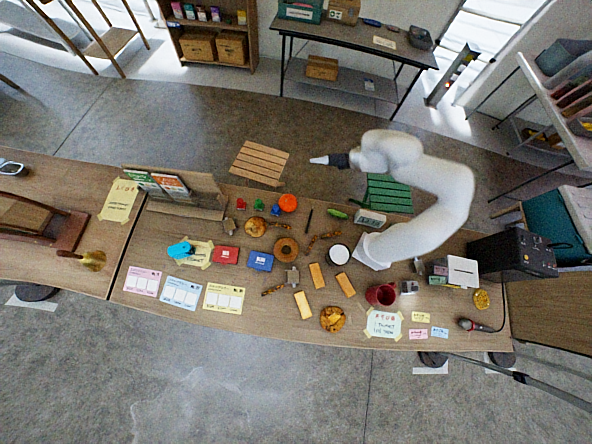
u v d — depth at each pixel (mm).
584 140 1271
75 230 731
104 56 1832
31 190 783
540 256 654
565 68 1403
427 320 790
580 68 1364
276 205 826
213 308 723
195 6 1779
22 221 561
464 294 847
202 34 1947
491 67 1976
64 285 670
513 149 2206
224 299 739
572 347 1155
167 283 732
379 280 831
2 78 1733
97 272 706
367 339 743
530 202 1493
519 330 1429
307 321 746
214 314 717
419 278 852
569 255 1205
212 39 1949
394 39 1612
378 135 497
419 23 1782
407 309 799
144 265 744
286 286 784
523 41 1743
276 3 1811
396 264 864
